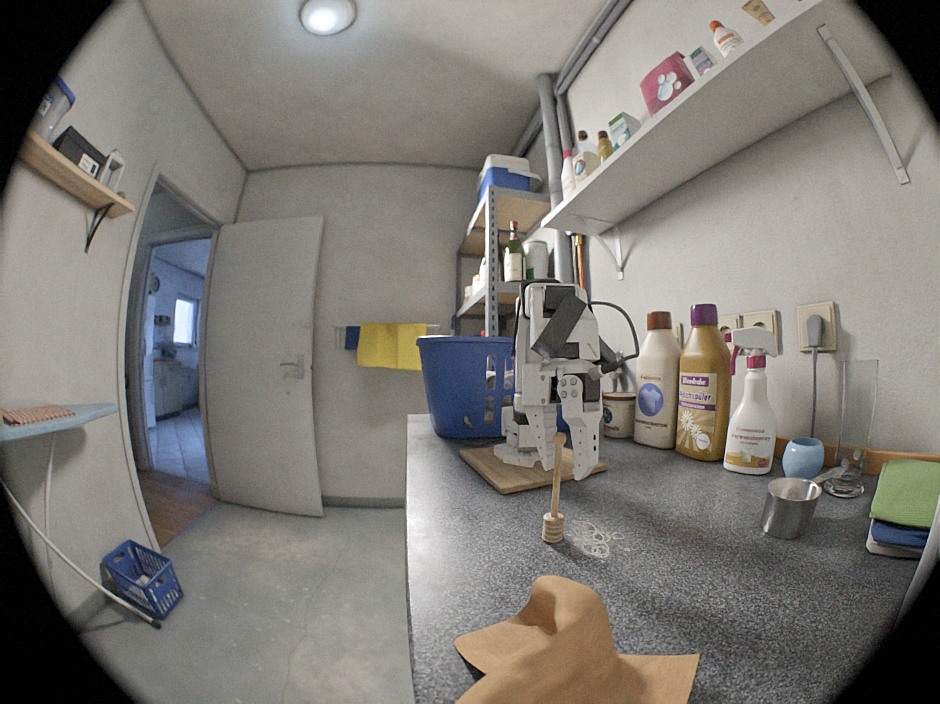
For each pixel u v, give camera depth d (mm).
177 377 3297
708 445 399
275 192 1827
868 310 207
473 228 1633
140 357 1505
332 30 756
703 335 433
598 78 876
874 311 194
